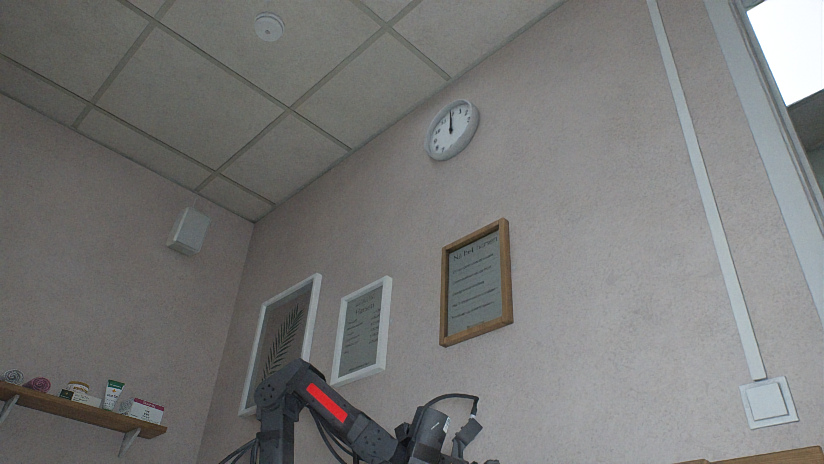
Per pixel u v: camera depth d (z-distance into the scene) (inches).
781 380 43.15
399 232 87.32
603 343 55.23
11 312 90.52
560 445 53.84
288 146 109.13
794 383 42.77
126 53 93.80
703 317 49.58
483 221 74.93
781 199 48.63
